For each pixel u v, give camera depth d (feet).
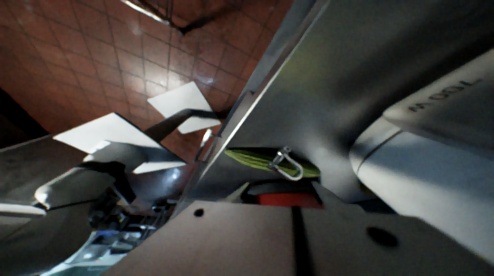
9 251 0.627
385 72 0.321
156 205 12.478
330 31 0.262
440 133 0.203
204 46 2.074
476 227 0.219
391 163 0.338
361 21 0.249
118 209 12.625
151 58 2.234
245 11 1.744
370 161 0.399
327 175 0.818
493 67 0.178
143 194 9.383
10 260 0.622
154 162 1.664
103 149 1.217
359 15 0.242
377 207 1.208
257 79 1.923
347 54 0.293
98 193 1.040
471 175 0.218
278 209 0.186
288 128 0.489
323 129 0.488
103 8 1.758
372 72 0.322
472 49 0.279
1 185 2.025
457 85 0.199
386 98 0.378
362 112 0.420
